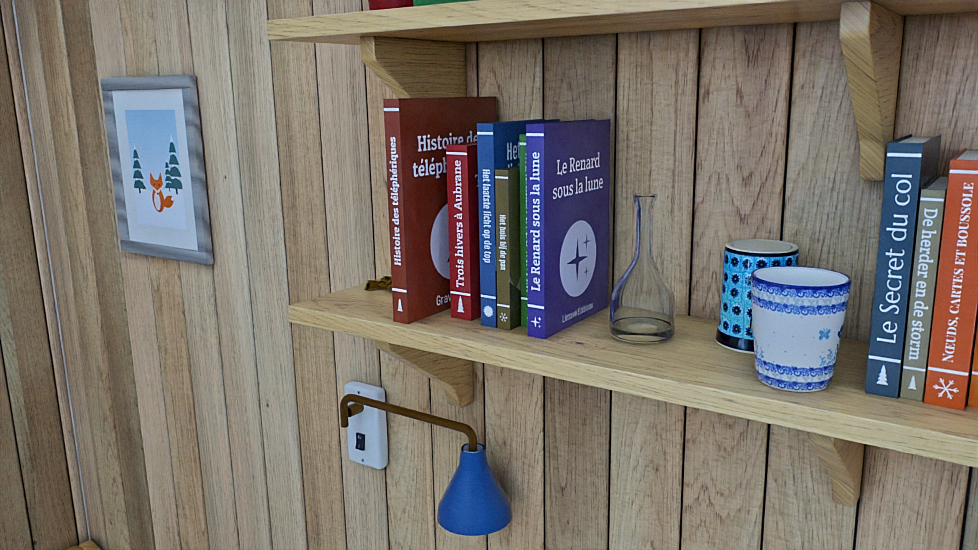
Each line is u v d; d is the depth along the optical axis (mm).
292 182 1250
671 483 971
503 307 867
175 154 1387
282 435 1388
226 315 1413
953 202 610
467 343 836
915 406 644
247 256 1354
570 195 847
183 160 1378
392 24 811
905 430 608
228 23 1263
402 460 1231
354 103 1145
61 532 1824
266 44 1223
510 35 905
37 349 1733
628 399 983
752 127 836
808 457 870
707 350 791
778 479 894
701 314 908
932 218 624
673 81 874
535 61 966
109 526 1814
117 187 1495
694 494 957
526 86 979
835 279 695
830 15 720
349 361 1255
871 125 707
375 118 1128
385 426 1226
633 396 978
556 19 715
